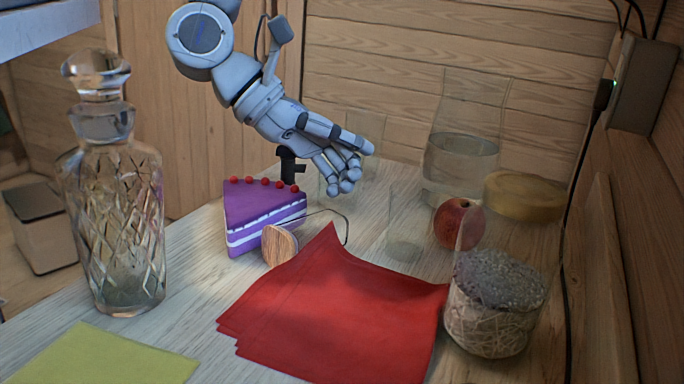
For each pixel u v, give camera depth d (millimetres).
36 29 525
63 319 446
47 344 415
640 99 519
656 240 405
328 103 1637
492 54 1338
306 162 860
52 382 374
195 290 506
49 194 1887
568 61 1255
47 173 2606
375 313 490
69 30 628
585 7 1185
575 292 556
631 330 392
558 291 556
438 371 428
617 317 407
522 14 1261
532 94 1332
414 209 723
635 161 575
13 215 1803
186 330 450
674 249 353
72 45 2102
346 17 1486
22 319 439
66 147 2425
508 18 1281
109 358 404
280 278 521
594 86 1250
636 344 377
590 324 479
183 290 504
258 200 600
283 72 1666
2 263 1866
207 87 1844
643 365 346
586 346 471
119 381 384
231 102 500
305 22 1554
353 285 531
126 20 1896
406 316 489
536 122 1357
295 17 1546
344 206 714
